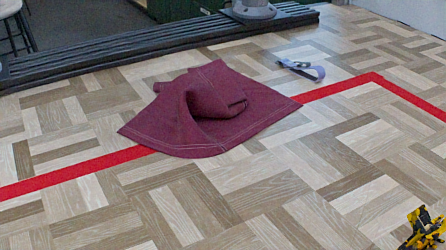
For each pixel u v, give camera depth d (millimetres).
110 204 485
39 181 519
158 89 716
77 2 4104
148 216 468
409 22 1040
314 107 675
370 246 421
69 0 4197
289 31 986
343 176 523
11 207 475
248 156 564
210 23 955
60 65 765
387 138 594
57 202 486
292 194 497
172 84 711
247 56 857
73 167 546
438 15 954
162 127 625
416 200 478
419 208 399
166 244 432
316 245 427
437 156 552
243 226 454
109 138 606
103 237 439
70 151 578
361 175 524
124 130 619
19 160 558
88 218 464
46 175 530
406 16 1044
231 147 579
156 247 428
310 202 484
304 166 543
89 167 546
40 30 3385
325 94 712
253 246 428
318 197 491
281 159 557
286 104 679
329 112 660
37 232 442
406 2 1031
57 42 3104
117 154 571
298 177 524
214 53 873
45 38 3200
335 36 958
